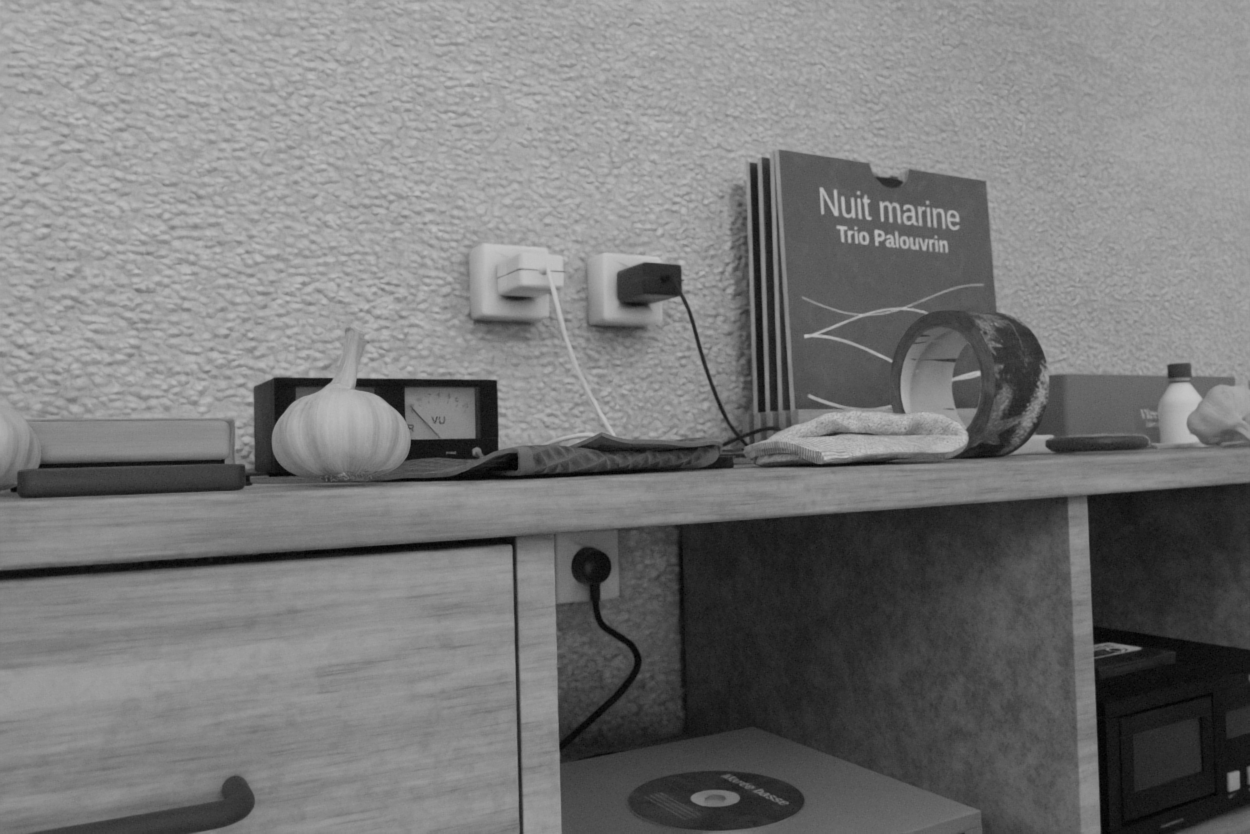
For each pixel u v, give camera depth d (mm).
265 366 909
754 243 1126
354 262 953
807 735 913
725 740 835
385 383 764
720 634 1033
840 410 1071
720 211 1162
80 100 847
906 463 650
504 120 1036
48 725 383
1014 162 1411
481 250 978
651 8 1130
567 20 1078
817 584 901
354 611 442
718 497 528
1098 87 1512
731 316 1161
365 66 968
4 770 375
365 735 441
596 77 1091
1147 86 1572
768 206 1111
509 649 476
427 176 993
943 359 814
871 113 1284
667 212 1126
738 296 1168
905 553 808
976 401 1193
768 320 1103
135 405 855
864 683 849
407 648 452
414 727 452
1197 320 1603
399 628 451
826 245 1103
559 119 1067
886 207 1152
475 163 1018
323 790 431
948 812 656
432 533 452
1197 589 1004
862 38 1283
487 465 535
